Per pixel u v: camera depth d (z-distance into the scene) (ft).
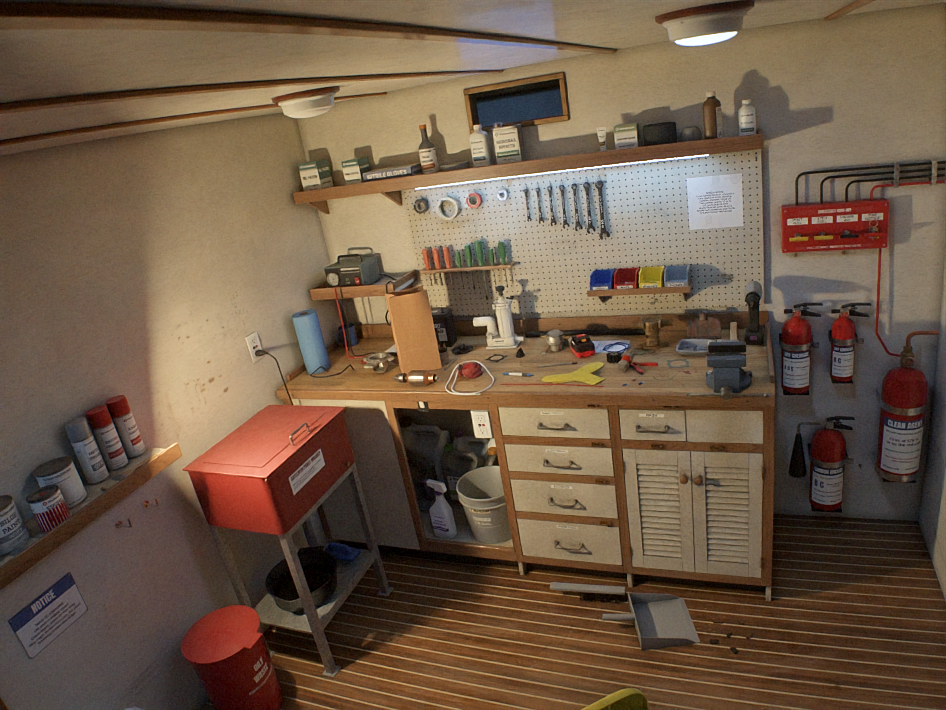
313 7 2.052
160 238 7.329
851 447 8.670
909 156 7.137
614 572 8.760
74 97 2.890
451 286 9.769
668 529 7.965
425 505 10.261
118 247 6.801
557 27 4.059
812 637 7.268
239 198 8.539
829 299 8.053
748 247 8.088
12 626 5.584
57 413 6.122
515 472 8.395
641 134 8.087
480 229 9.254
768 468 7.169
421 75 6.218
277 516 7.072
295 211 9.639
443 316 9.494
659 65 7.703
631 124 7.713
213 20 1.793
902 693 6.365
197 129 7.839
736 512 7.542
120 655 6.664
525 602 8.621
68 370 6.243
